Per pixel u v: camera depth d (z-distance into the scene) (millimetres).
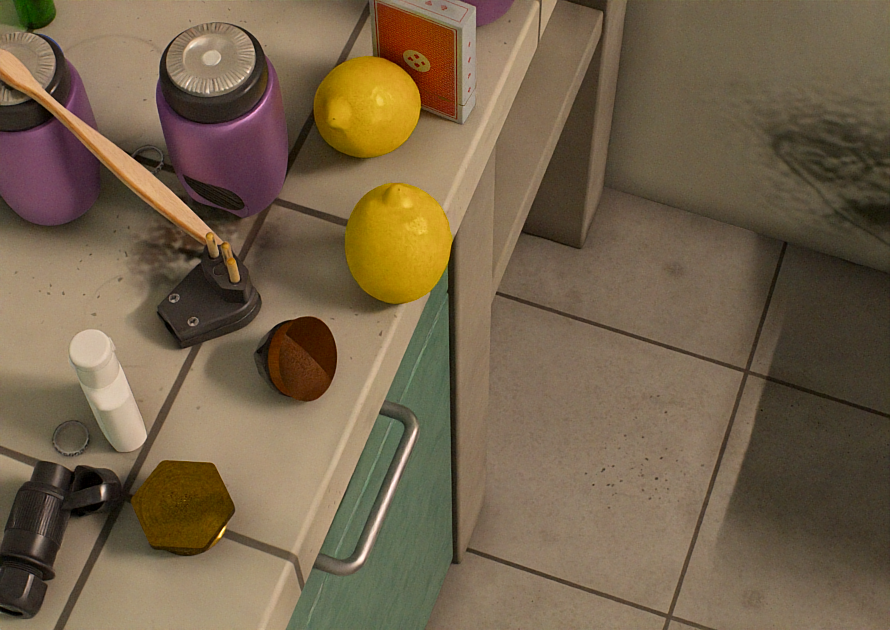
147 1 1010
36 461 849
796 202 1769
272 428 860
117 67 983
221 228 923
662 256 1829
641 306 1796
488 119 966
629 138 1781
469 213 1107
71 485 834
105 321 893
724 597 1623
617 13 1525
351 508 1053
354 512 1070
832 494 1680
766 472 1693
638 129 1762
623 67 1681
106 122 962
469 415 1388
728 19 1559
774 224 1819
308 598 1008
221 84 826
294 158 948
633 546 1652
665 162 1795
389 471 984
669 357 1763
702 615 1614
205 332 877
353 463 891
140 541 827
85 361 785
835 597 1622
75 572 818
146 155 950
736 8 1542
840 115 1618
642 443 1711
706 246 1836
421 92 952
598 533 1660
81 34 997
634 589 1629
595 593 1627
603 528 1663
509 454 1705
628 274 1817
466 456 1445
